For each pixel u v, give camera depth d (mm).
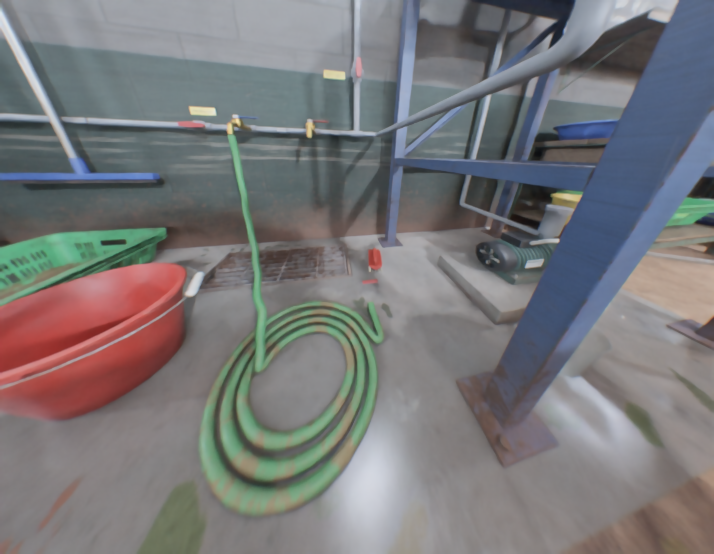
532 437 323
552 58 174
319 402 367
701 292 704
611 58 968
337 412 344
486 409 358
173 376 404
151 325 370
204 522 245
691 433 336
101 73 652
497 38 872
